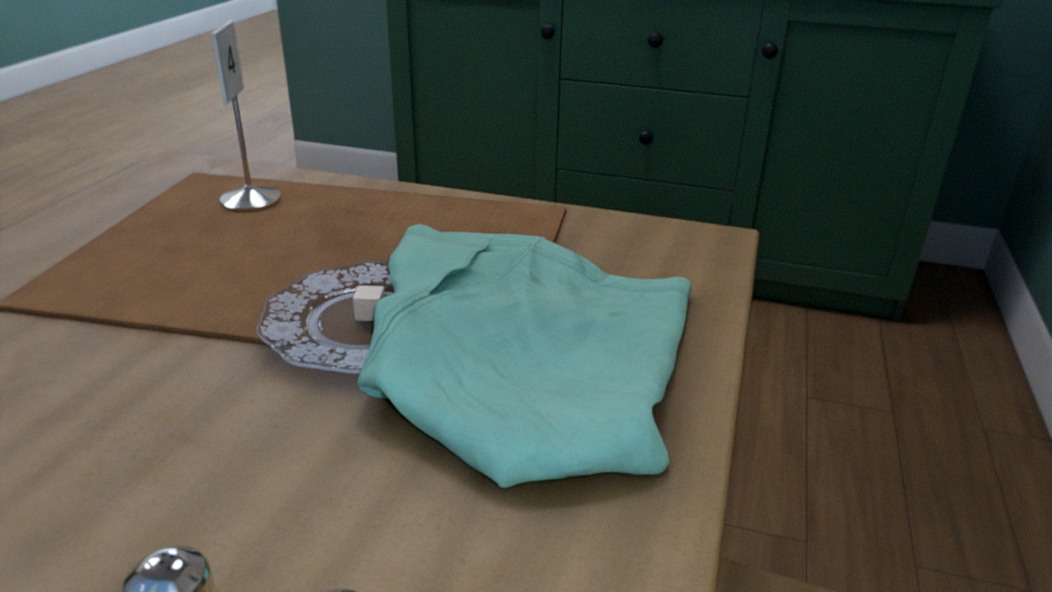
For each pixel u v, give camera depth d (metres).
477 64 2.071
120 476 0.494
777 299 2.175
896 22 1.751
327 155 2.805
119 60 4.149
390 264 0.686
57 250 0.747
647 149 2.044
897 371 1.903
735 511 1.502
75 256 0.729
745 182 2.013
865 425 1.728
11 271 0.712
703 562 0.445
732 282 0.721
